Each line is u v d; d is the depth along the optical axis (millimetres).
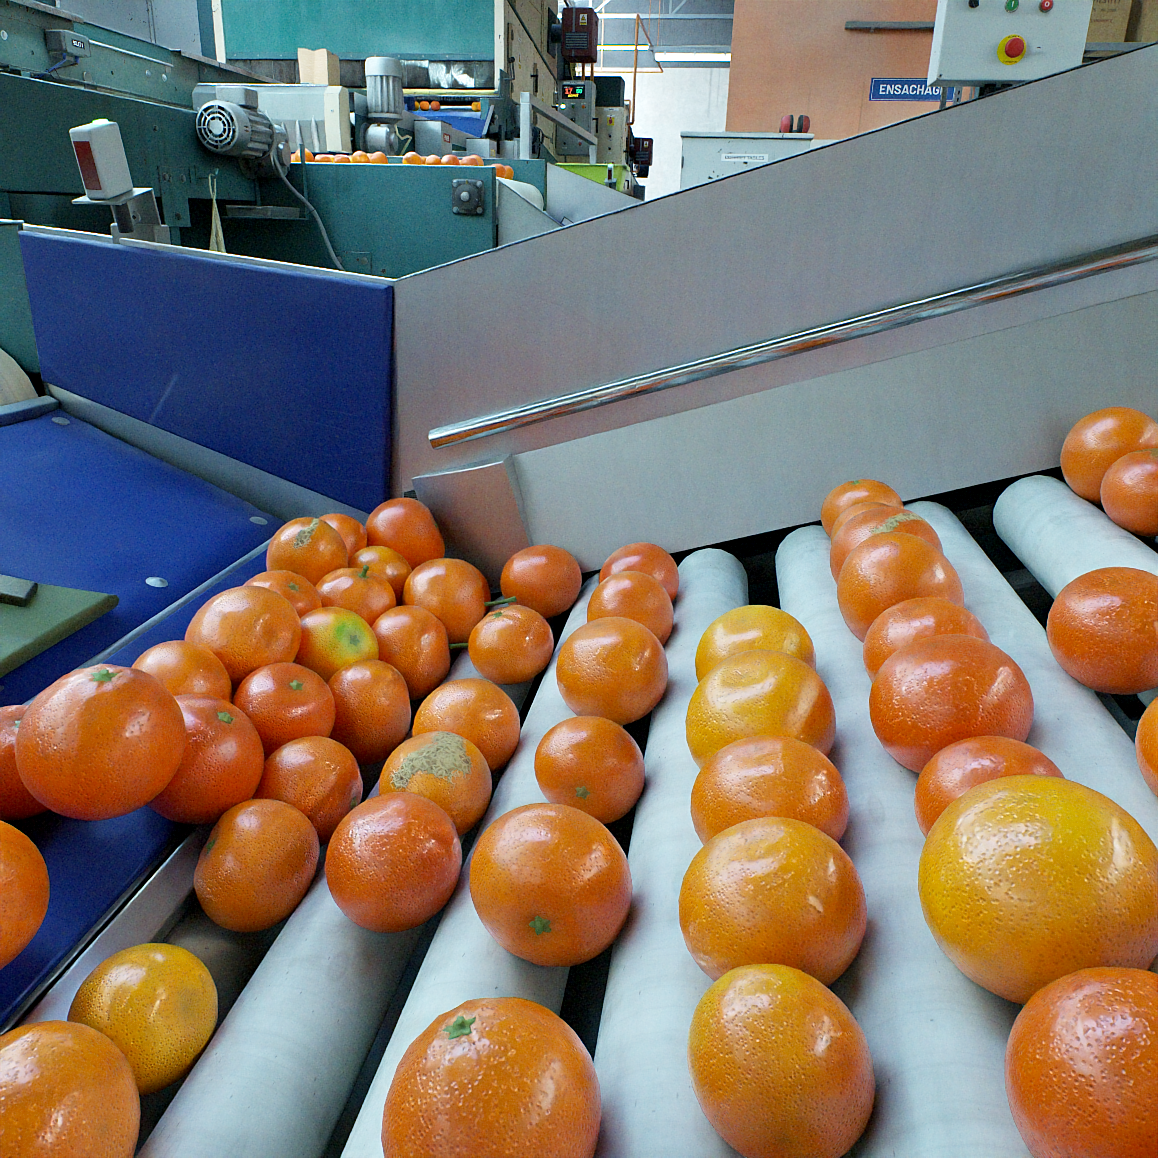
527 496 743
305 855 419
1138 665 384
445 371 731
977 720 354
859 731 415
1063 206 631
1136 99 605
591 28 8123
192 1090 321
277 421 774
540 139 6785
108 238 786
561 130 8006
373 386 736
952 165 633
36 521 656
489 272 701
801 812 332
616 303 695
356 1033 363
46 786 370
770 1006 242
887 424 682
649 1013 295
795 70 9268
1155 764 314
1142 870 250
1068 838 252
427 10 6071
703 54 10699
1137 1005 206
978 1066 248
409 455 758
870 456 686
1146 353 642
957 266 653
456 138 4830
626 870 341
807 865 286
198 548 698
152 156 2307
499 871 329
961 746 328
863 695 446
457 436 730
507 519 731
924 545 480
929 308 649
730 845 298
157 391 804
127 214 762
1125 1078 198
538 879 323
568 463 734
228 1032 344
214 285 754
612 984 324
